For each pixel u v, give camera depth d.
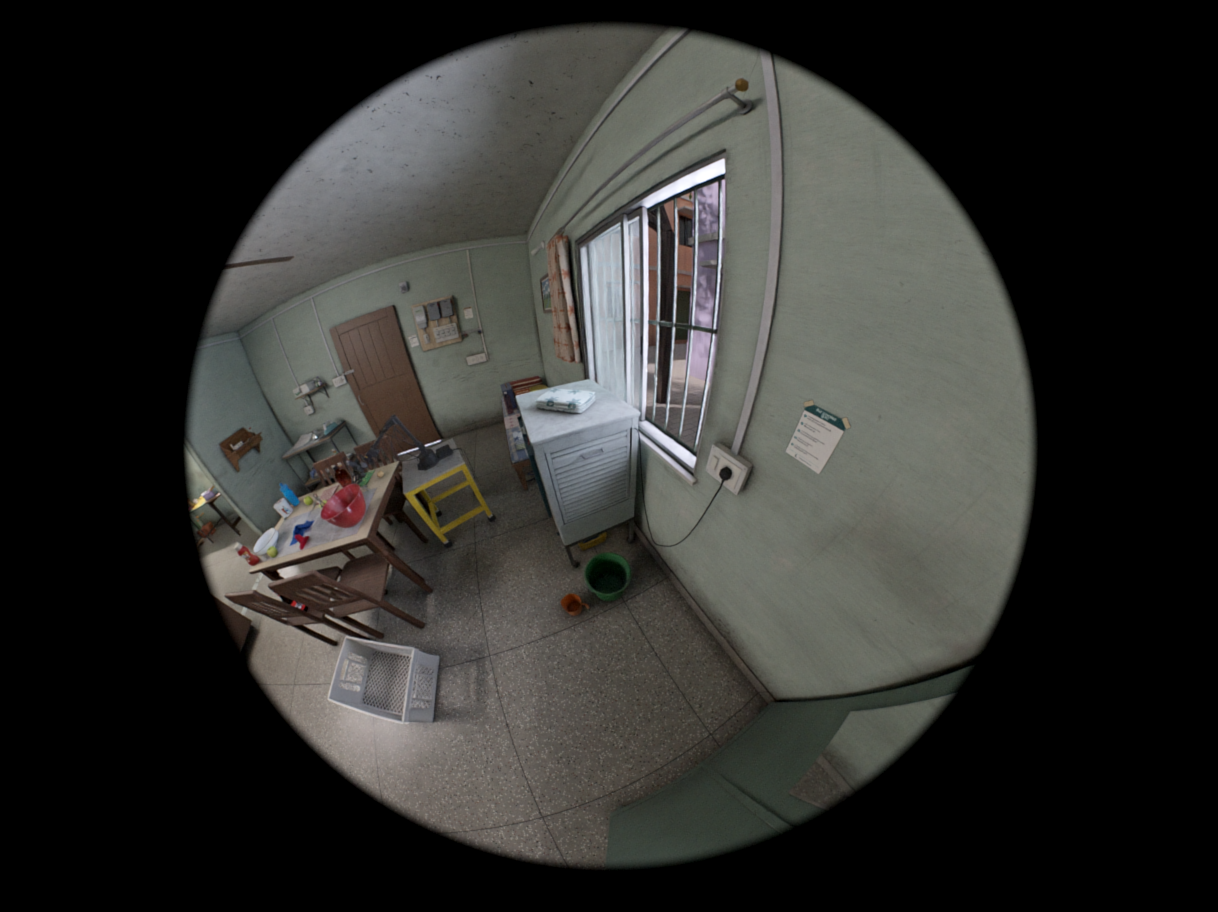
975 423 0.115
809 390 0.406
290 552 0.560
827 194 0.190
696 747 0.534
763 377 0.507
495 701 0.722
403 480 1.255
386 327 1.925
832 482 0.399
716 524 0.837
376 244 1.157
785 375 0.450
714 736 0.563
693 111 0.219
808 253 0.288
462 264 2.048
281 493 1.355
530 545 1.607
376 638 0.832
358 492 0.893
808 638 0.474
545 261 1.813
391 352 2.099
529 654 0.966
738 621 0.809
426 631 0.974
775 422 0.513
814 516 0.455
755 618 0.706
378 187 0.540
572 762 0.506
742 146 0.247
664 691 0.796
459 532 1.675
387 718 0.389
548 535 1.687
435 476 1.297
